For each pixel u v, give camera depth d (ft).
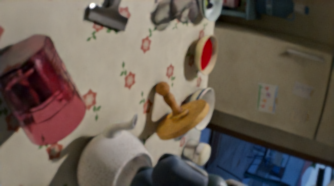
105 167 1.190
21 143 0.995
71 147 1.256
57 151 1.183
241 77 5.959
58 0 0.986
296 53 4.909
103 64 1.311
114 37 1.325
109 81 1.379
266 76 5.608
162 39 1.685
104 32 1.258
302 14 6.555
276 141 7.954
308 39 6.646
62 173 1.237
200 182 0.276
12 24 0.837
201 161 2.312
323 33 6.305
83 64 1.201
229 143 13.482
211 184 0.280
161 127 1.812
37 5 0.908
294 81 5.254
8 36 0.837
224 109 6.403
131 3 1.359
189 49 2.016
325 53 4.694
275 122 5.720
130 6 1.359
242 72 5.916
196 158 2.313
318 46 5.559
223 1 6.632
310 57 4.746
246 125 8.454
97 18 1.171
